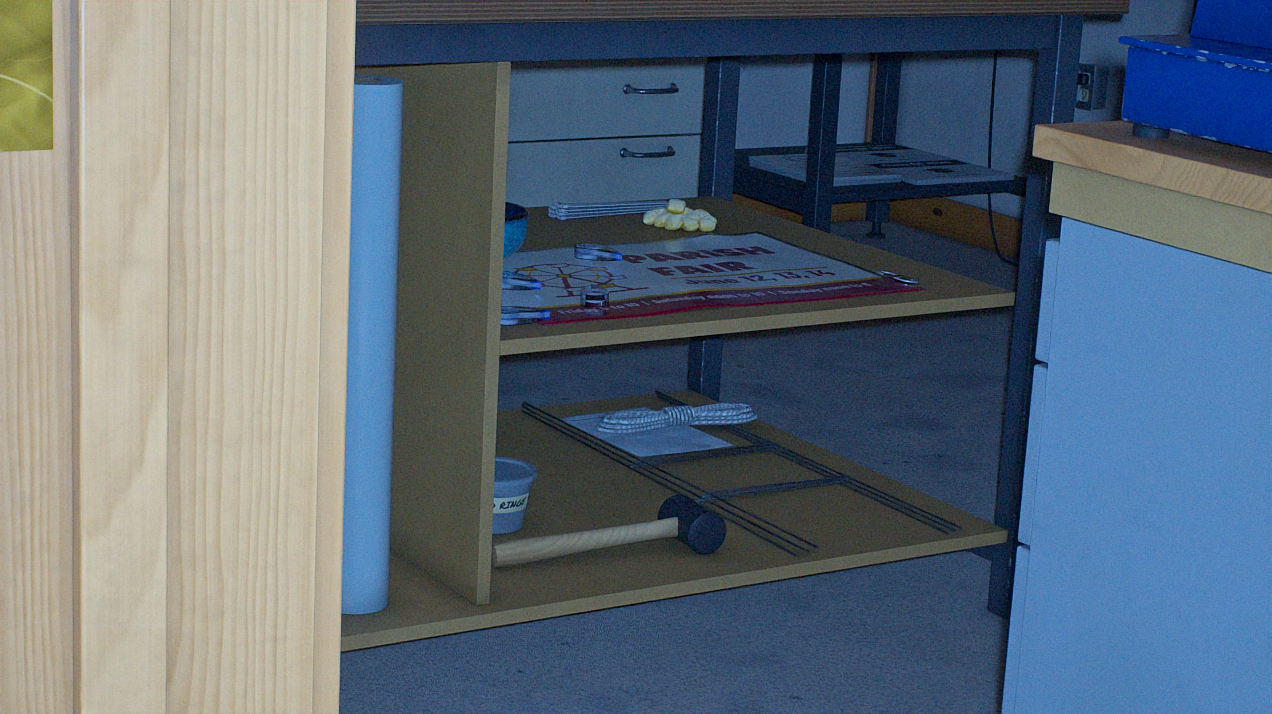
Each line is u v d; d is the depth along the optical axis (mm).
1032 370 3284
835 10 2917
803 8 2891
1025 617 1929
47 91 842
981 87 5961
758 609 3354
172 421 897
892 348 4904
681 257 3390
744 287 3220
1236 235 1701
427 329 2985
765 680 3097
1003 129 5906
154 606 899
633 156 4966
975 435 4294
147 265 866
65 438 876
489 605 2941
